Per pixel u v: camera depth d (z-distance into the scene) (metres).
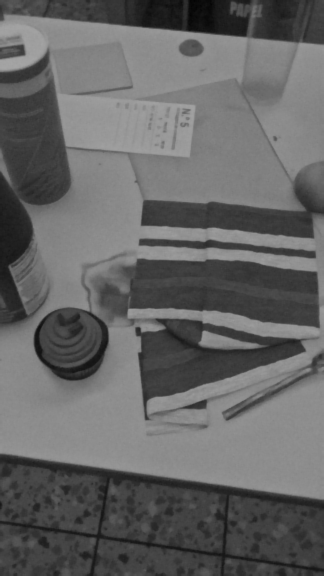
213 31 1.828
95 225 0.619
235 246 0.600
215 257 0.588
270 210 0.629
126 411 0.514
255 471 0.489
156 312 0.549
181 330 0.539
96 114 0.699
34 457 0.493
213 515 1.171
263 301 0.567
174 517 1.168
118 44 0.767
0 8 0.707
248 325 0.546
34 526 1.156
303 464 0.492
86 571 1.116
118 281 0.583
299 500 0.481
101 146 0.674
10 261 0.477
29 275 0.513
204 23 1.989
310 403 0.520
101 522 1.162
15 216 0.462
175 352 0.540
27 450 0.495
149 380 0.521
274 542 1.147
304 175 0.609
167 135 0.683
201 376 0.525
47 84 0.512
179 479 0.486
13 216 0.459
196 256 0.595
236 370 0.534
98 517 1.167
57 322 0.492
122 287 0.580
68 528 1.155
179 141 0.678
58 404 0.517
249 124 0.698
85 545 1.140
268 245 0.604
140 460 0.492
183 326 0.542
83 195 0.640
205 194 0.640
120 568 1.120
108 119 0.695
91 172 0.657
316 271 0.588
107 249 0.603
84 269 0.589
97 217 0.624
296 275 0.585
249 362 0.538
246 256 0.591
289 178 0.655
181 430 0.505
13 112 0.516
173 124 0.692
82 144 0.675
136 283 0.575
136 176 0.652
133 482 1.202
